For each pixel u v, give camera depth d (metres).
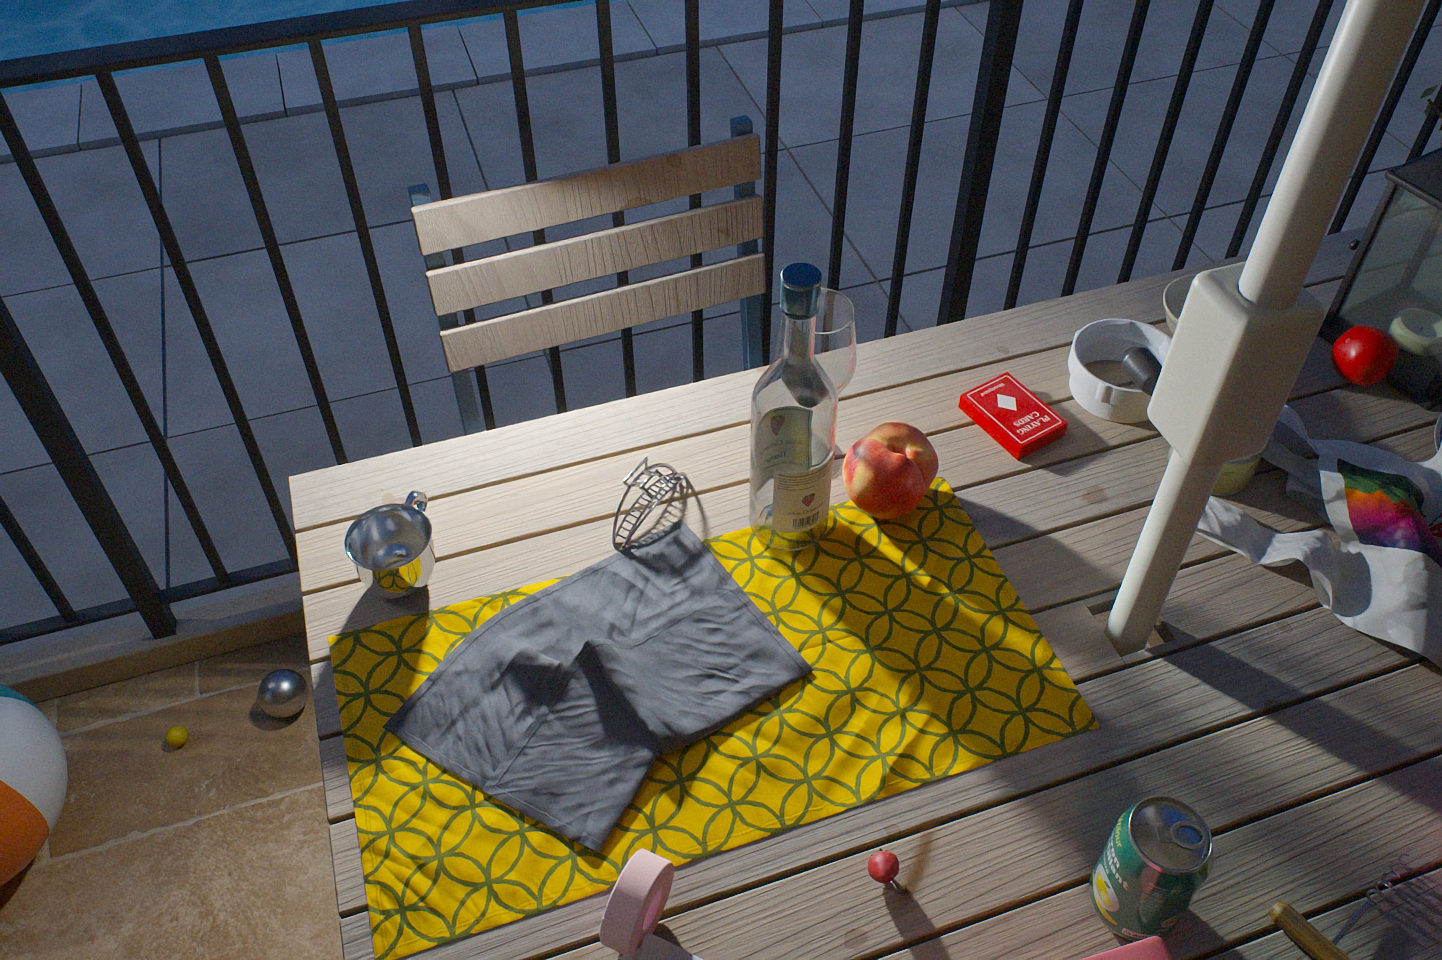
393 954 0.870
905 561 1.125
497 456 1.219
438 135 1.457
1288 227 0.755
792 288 0.937
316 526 1.156
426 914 0.891
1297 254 0.765
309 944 1.602
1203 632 1.070
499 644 1.048
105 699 1.865
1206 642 1.071
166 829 1.716
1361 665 1.046
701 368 1.873
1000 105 1.702
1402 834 0.937
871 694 1.024
